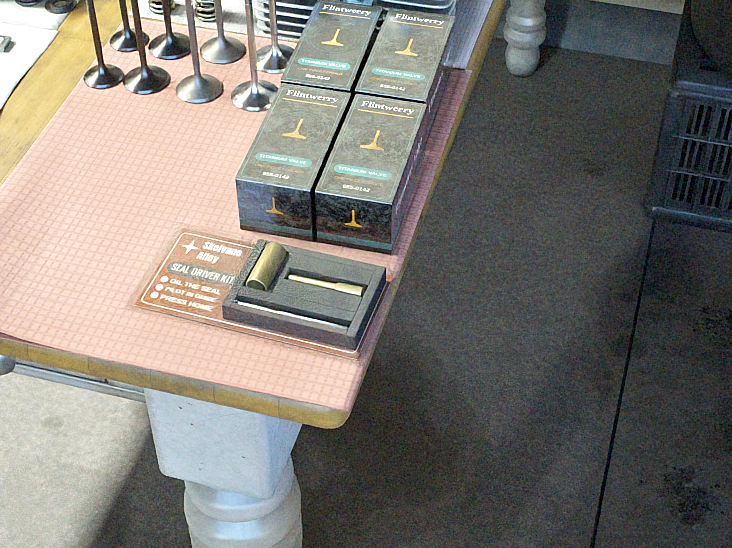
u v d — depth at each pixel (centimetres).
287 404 78.0
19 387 176.7
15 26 104.8
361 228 84.5
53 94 98.4
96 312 82.0
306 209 84.5
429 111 92.4
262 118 95.9
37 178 90.6
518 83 224.7
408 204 89.1
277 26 103.5
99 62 98.4
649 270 192.0
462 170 208.4
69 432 171.2
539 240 196.7
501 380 177.1
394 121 88.2
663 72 226.8
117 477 166.0
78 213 88.6
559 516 161.4
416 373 178.1
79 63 101.2
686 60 185.4
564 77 225.9
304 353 79.4
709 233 197.6
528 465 166.9
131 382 80.9
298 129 87.6
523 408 173.6
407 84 91.1
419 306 187.1
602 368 178.5
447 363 179.3
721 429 170.9
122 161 92.5
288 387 77.5
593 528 161.5
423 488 164.5
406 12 97.5
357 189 83.2
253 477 90.0
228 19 105.3
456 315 185.8
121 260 85.3
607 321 184.8
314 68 92.5
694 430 170.8
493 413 173.0
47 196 89.6
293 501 99.1
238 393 78.6
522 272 191.9
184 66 100.6
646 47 228.0
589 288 189.4
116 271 84.6
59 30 104.4
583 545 158.3
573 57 230.1
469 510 162.1
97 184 90.7
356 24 96.4
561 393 175.4
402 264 86.6
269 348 79.8
